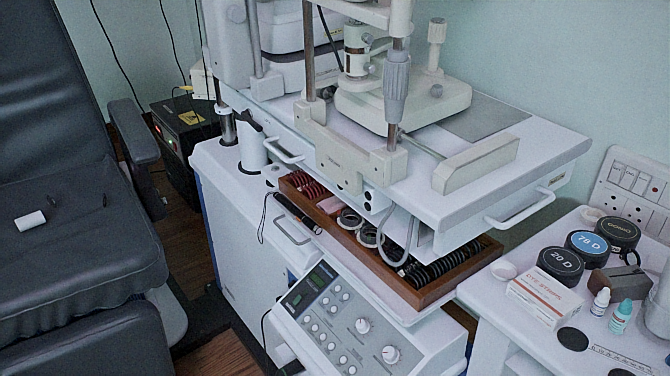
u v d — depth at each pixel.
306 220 1.046
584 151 0.901
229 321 1.645
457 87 0.944
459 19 1.201
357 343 0.927
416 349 0.878
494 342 0.833
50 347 1.137
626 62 0.931
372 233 1.012
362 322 0.926
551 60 1.048
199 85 1.396
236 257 1.438
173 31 2.584
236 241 1.382
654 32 0.878
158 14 2.502
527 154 0.850
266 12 1.003
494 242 0.963
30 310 1.100
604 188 1.026
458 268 0.906
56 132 1.406
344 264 0.963
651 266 0.867
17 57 1.297
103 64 2.455
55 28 1.316
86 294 1.151
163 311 1.630
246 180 1.293
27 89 1.334
